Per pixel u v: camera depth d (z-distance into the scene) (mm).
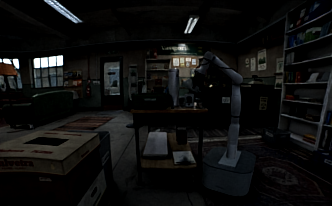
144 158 1572
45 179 587
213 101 3511
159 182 1456
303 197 1093
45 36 5271
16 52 5333
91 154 830
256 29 3946
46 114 3545
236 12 3432
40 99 3251
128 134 2986
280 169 1504
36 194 600
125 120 4194
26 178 584
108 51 5418
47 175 570
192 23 3933
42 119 3421
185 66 5518
